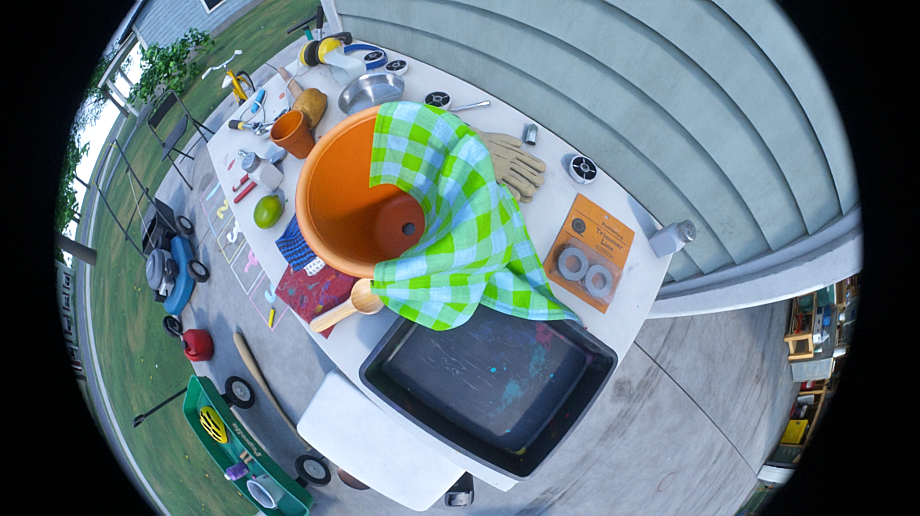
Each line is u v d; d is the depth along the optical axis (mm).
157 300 792
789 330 896
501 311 350
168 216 1057
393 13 484
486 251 248
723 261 368
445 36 477
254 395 918
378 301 371
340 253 219
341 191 296
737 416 776
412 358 352
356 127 256
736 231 296
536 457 273
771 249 218
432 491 553
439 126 258
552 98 463
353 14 551
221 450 589
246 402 821
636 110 337
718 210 315
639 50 241
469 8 376
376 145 292
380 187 364
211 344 968
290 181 440
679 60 201
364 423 622
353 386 661
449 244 213
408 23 495
